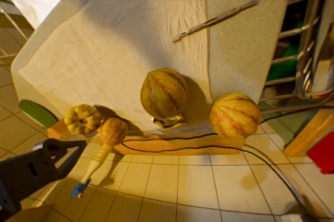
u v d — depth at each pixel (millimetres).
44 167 85
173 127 239
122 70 206
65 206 414
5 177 52
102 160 458
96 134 424
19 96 351
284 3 103
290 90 562
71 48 190
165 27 145
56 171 94
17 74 269
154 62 185
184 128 292
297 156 291
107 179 477
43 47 196
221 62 164
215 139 337
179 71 188
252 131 143
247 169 329
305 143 247
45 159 89
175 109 151
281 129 343
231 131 153
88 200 412
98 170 542
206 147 367
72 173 581
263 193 264
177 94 139
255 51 143
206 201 298
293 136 298
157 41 160
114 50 181
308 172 258
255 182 292
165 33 151
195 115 252
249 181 300
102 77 226
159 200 341
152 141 416
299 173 265
